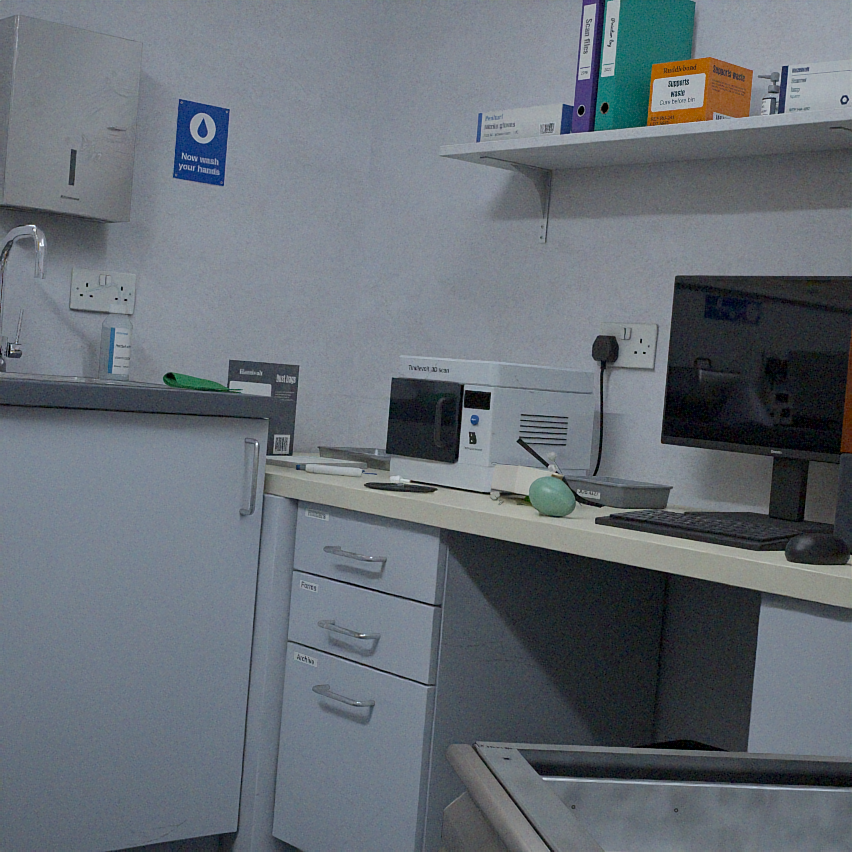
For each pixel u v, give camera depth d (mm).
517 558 2572
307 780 2705
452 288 3343
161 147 3229
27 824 2517
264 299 3427
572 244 3068
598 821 1445
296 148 3450
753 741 1971
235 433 2718
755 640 2686
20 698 2491
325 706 2673
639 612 2783
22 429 2456
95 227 3146
